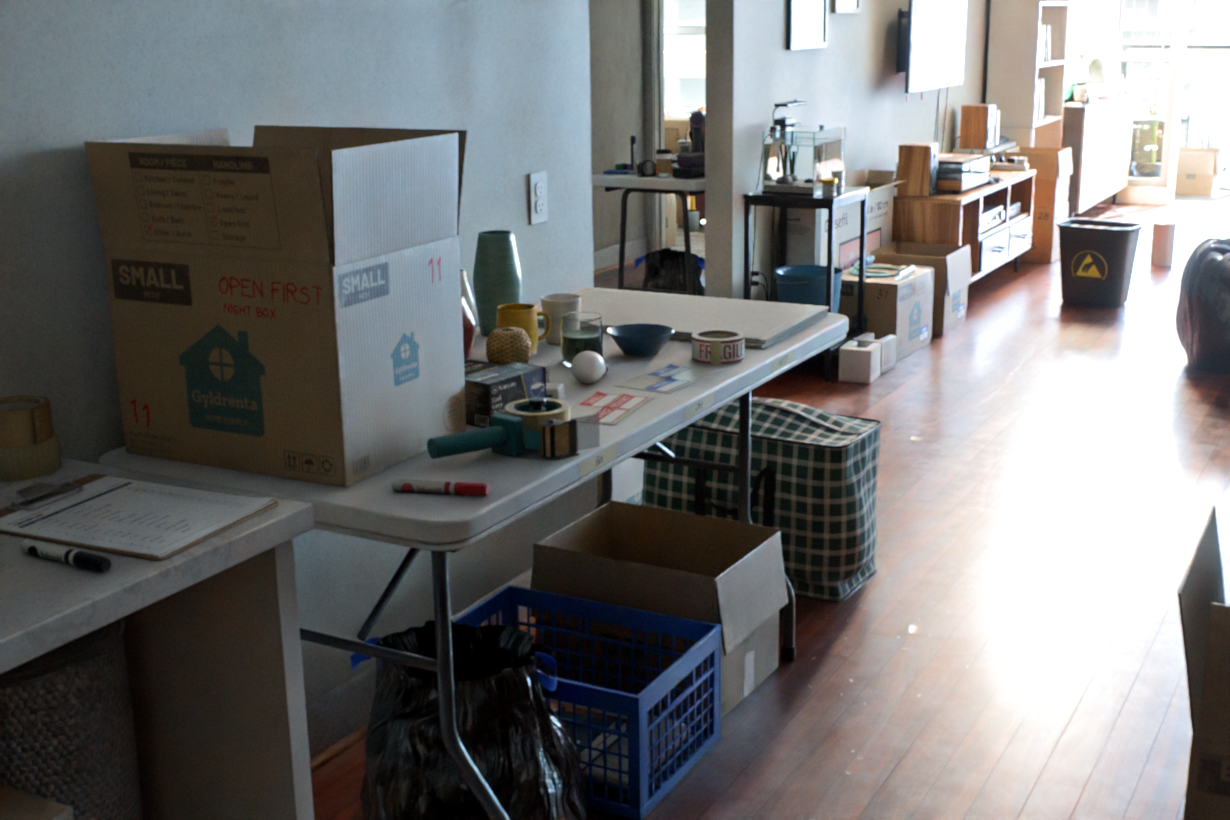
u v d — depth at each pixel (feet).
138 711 6.876
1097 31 33.224
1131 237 22.561
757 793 8.865
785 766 9.176
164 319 7.091
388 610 9.865
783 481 11.648
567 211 11.315
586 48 11.284
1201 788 5.139
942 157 22.957
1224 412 16.930
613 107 26.435
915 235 22.339
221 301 6.902
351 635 9.539
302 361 6.764
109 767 6.341
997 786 8.896
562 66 11.008
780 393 18.061
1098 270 22.807
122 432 7.629
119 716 6.401
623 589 9.763
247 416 6.998
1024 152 26.560
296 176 6.479
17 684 5.954
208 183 6.716
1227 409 17.053
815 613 11.490
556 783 7.987
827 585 11.690
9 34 6.746
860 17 21.808
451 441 7.079
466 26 9.880
